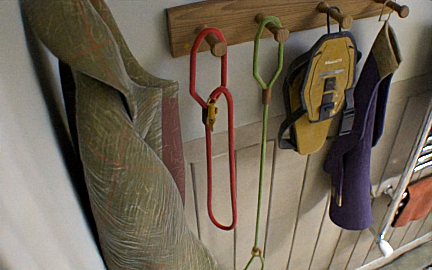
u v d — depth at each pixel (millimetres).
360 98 952
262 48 832
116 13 673
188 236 549
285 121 887
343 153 1070
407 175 1209
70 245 156
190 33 725
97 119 359
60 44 321
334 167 1124
